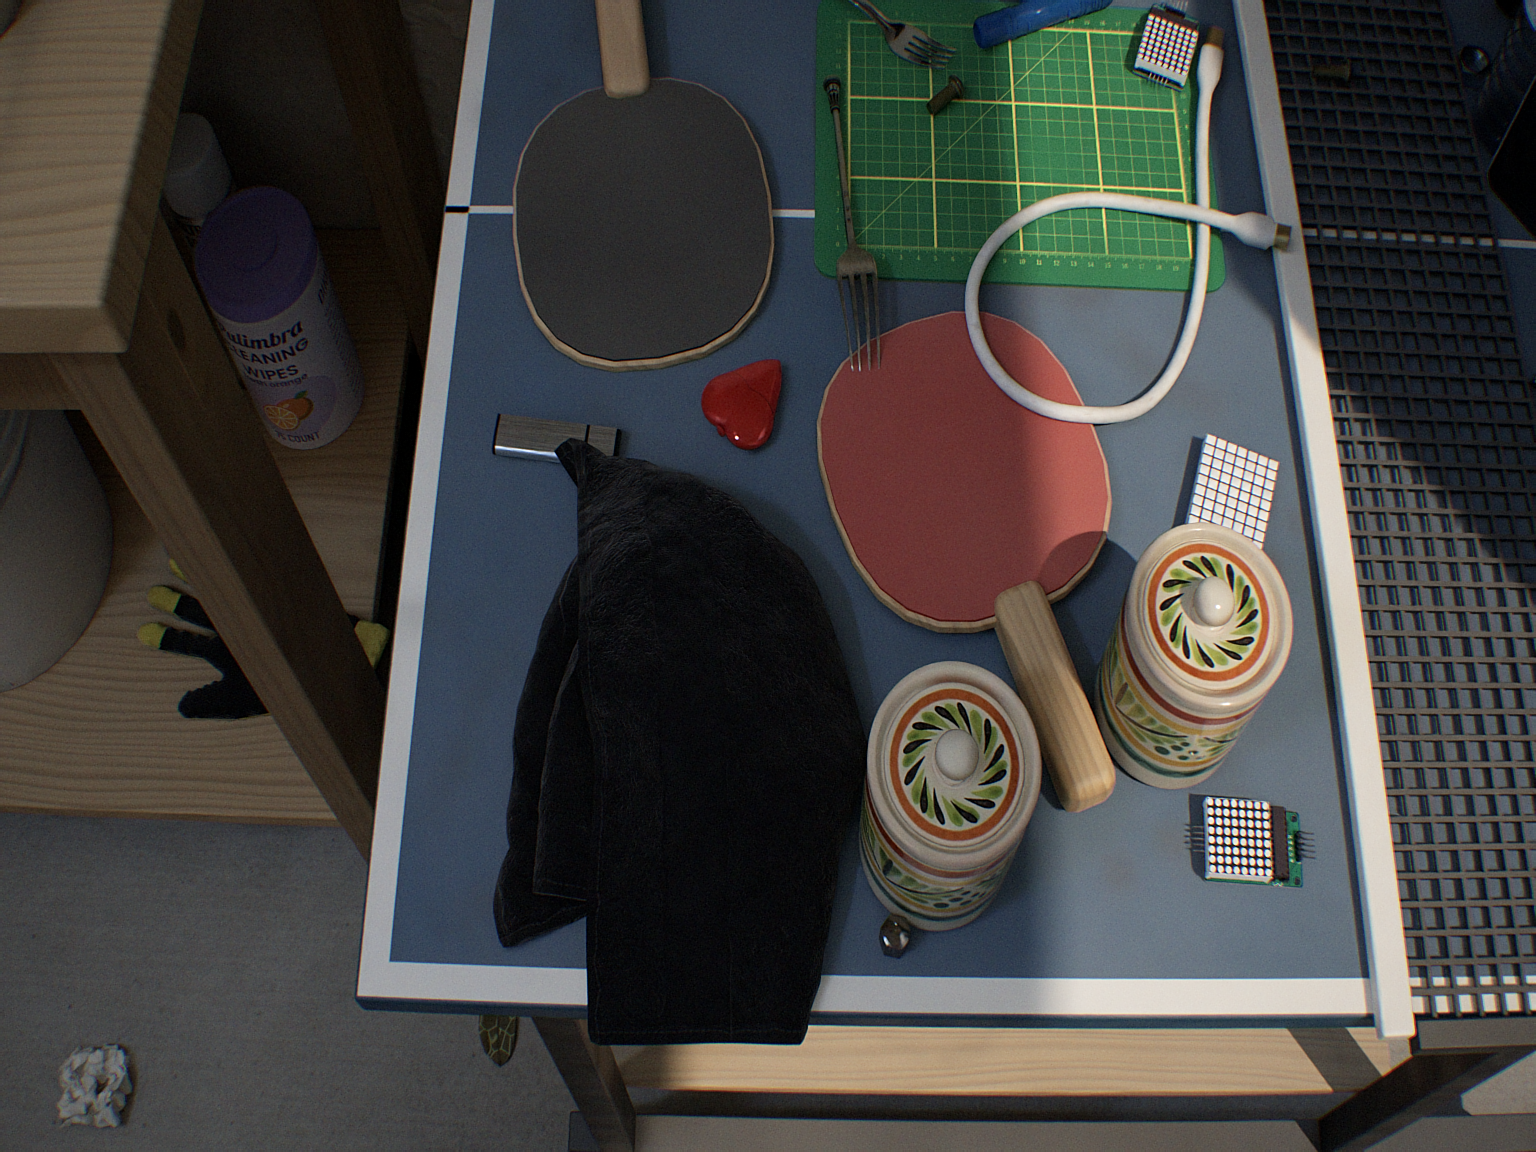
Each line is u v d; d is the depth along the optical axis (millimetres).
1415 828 745
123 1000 1473
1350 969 719
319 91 1409
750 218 863
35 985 1477
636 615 730
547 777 724
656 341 837
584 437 815
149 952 1490
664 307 844
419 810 748
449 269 864
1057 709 738
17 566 1262
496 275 863
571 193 867
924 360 832
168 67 758
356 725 1215
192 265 1548
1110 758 759
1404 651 774
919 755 658
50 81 739
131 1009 1469
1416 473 818
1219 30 918
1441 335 844
